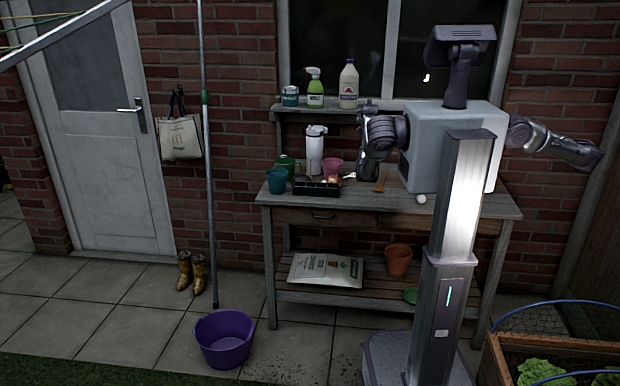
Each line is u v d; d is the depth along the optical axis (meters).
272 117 2.348
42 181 2.818
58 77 2.847
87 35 2.921
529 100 2.150
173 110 2.395
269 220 2.071
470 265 1.409
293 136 2.419
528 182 2.349
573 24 1.969
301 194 2.021
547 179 2.326
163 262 3.000
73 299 2.663
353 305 2.264
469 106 1.384
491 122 1.306
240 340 2.345
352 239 2.684
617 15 1.928
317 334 2.385
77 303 2.629
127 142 2.683
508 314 1.671
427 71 3.560
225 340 2.345
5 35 2.450
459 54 1.279
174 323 2.469
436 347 1.582
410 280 2.449
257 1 2.115
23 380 2.117
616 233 2.061
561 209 2.395
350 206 1.939
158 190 2.827
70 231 3.076
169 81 2.372
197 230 2.824
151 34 2.265
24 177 2.823
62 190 2.915
